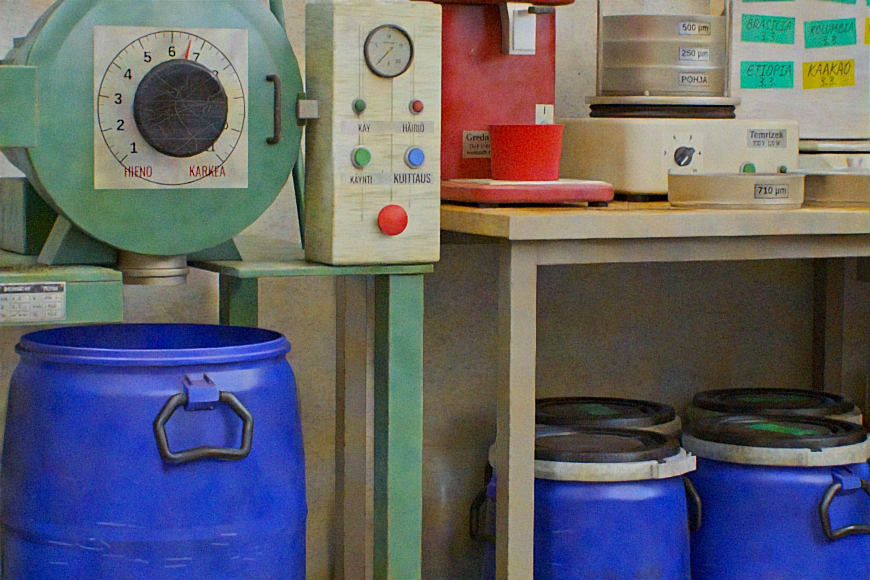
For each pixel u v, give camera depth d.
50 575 2.649
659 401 3.884
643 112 3.448
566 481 3.124
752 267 3.944
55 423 2.642
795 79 3.936
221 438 2.641
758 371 3.967
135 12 2.680
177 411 2.620
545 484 3.135
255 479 2.671
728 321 3.931
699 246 3.096
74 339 2.903
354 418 3.540
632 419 3.472
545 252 2.994
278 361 2.749
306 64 2.822
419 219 2.795
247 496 2.663
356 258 2.762
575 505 3.110
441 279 3.685
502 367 2.997
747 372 3.957
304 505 2.788
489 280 3.723
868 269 3.862
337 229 2.748
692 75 3.459
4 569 2.735
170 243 2.730
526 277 2.975
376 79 2.754
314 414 3.607
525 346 2.983
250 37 2.748
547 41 3.286
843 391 4.049
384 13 2.752
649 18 3.451
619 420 3.464
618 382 3.845
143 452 2.611
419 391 2.838
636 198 3.361
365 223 2.764
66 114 2.655
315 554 3.628
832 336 3.920
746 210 3.111
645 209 3.118
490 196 3.091
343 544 3.550
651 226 3.013
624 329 3.842
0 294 2.586
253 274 2.719
